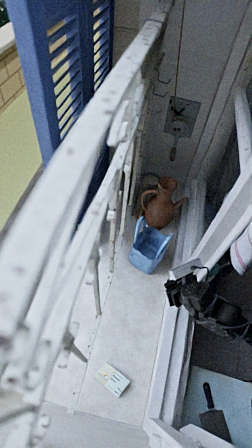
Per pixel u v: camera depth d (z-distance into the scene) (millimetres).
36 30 364
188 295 631
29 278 155
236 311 605
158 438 466
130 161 621
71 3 447
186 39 728
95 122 247
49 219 180
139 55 354
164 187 946
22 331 188
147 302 919
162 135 1064
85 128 240
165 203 961
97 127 243
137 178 1097
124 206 790
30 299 153
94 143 229
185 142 1065
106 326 861
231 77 758
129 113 441
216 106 857
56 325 299
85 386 750
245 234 577
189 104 910
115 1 684
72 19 474
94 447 378
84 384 753
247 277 1474
